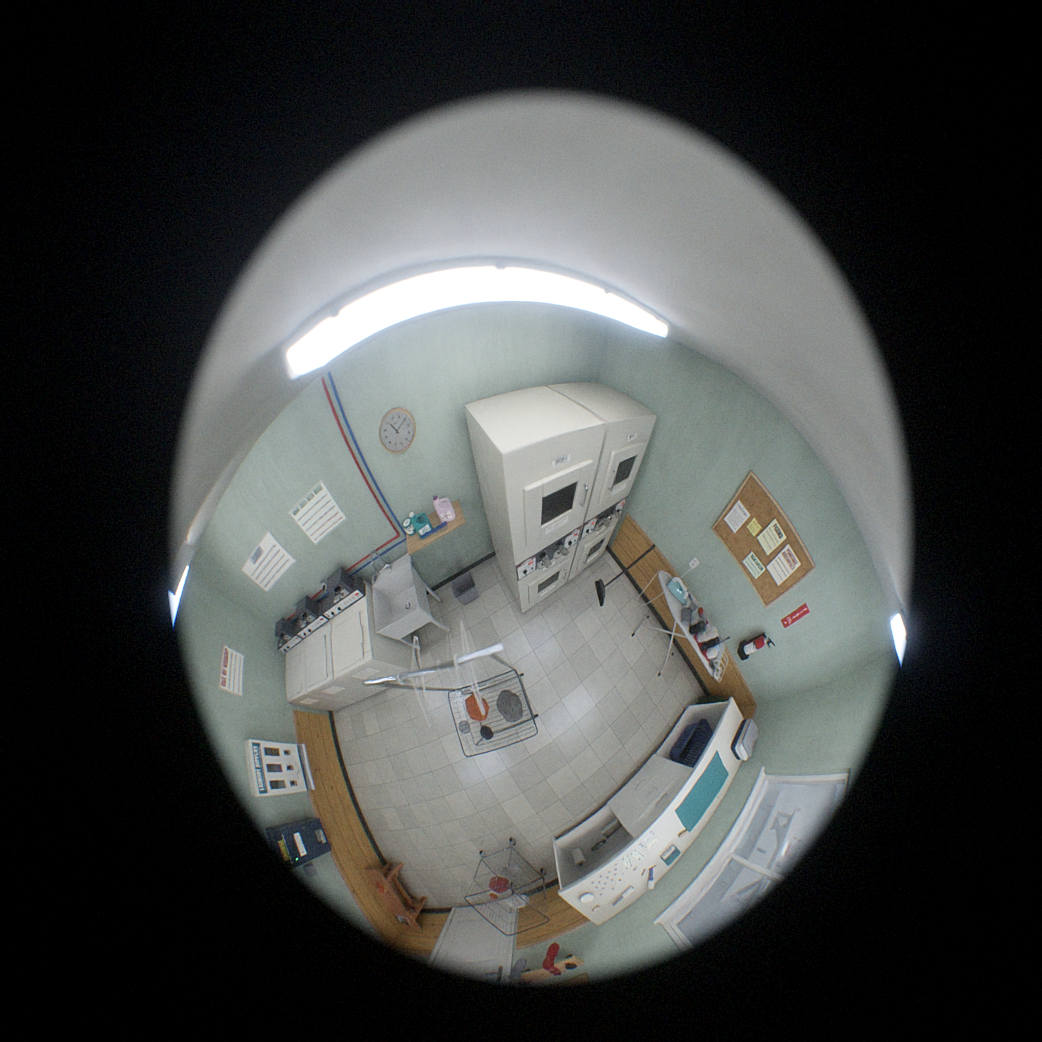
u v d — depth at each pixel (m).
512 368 1.262
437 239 0.073
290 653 0.696
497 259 0.177
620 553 2.589
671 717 1.533
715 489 1.127
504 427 0.905
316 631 0.989
